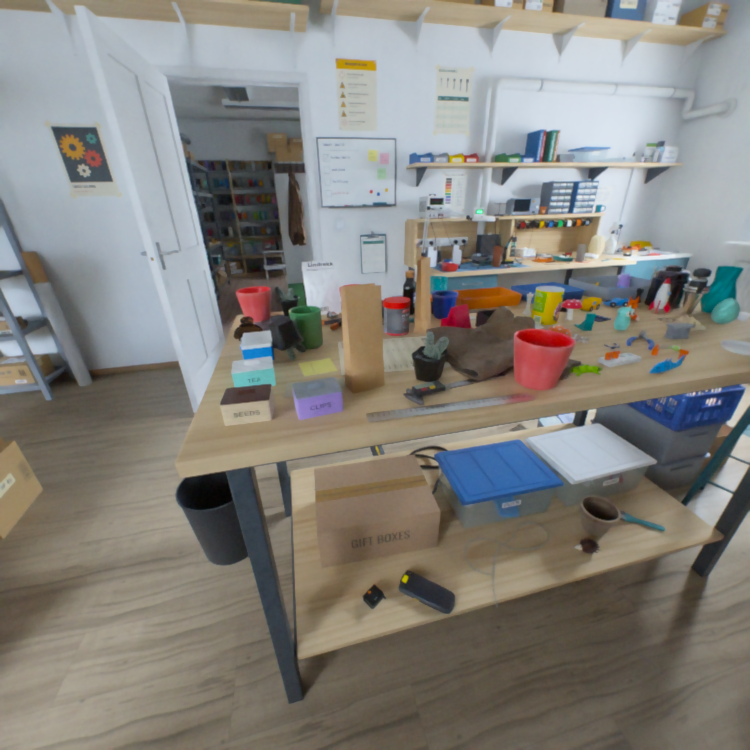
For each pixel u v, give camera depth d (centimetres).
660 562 130.2
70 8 198.2
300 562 109.6
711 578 124.2
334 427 57.8
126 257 261.7
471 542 114.7
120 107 166.4
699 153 309.4
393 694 96.8
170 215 216.0
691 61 298.3
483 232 309.1
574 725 90.2
